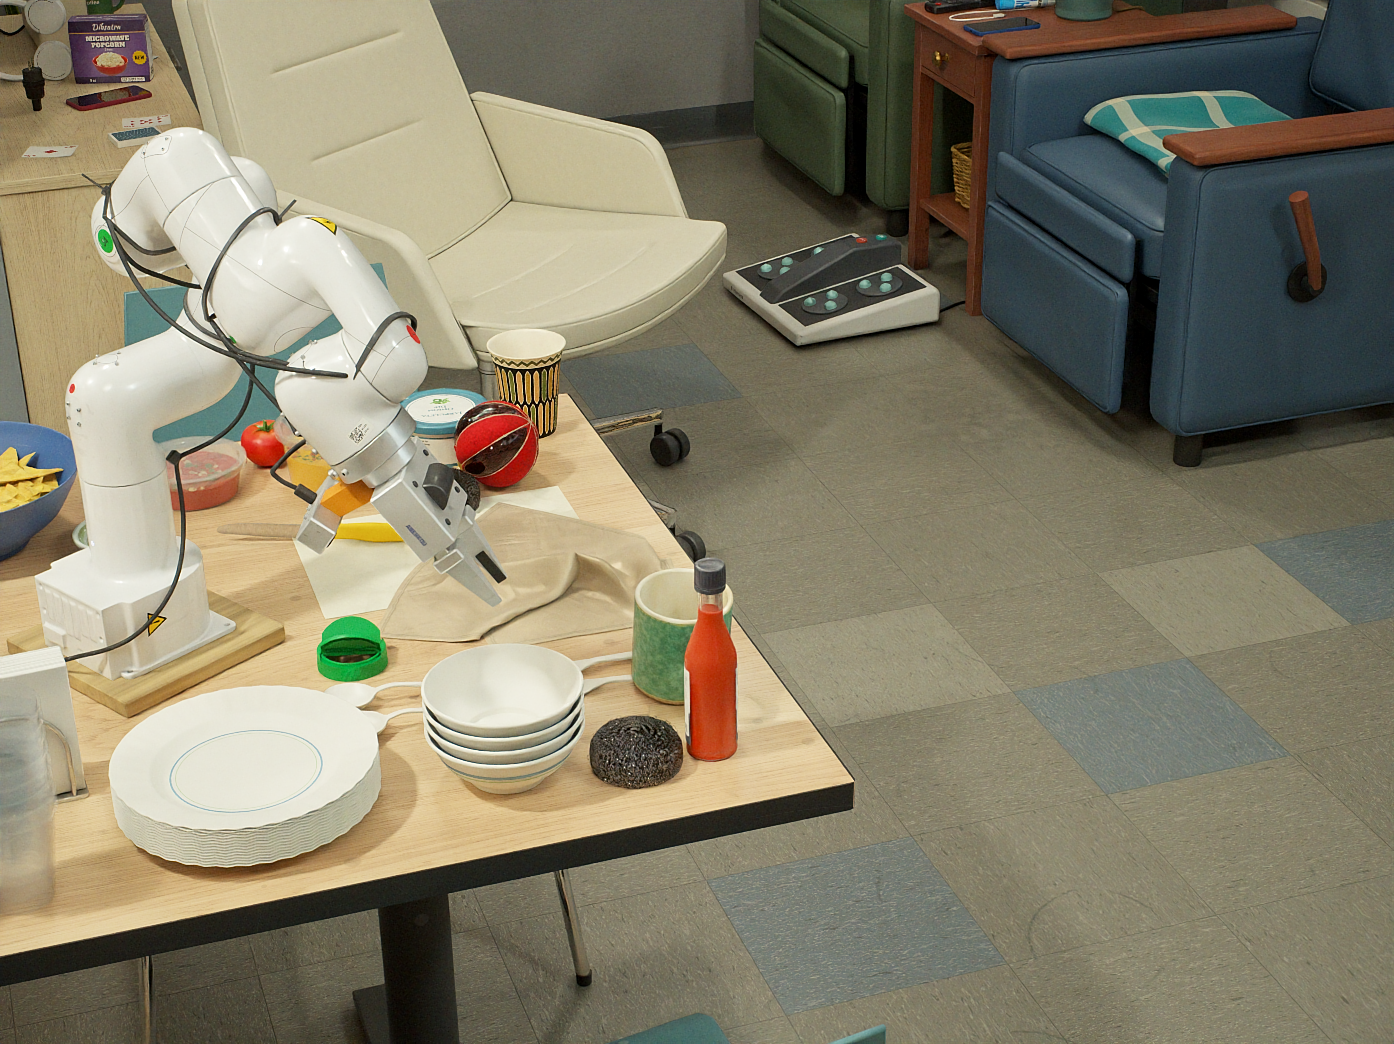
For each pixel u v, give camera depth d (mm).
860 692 3525
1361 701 3480
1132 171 4340
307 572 2320
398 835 1900
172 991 2894
